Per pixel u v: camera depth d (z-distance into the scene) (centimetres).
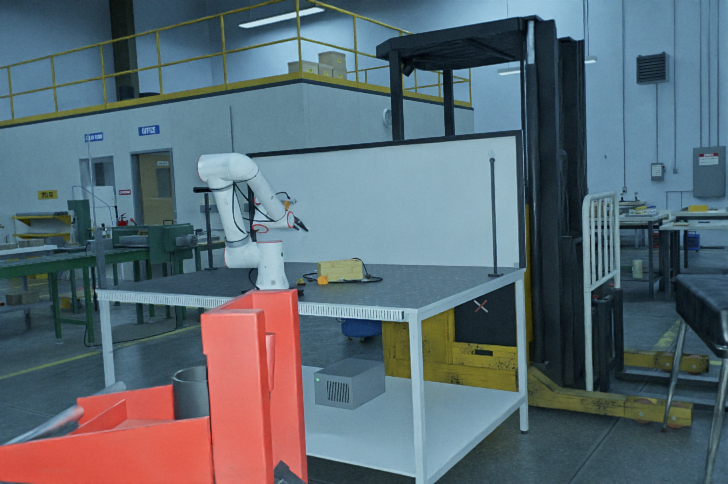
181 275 400.9
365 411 348.1
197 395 110.6
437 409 346.0
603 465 324.9
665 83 1269.9
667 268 736.7
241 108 965.6
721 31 1213.2
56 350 631.5
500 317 423.4
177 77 1797.4
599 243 425.7
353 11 1626.9
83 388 499.7
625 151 1319.2
